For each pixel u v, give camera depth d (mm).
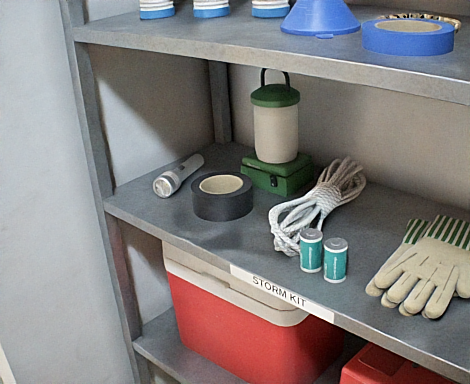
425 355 669
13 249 1040
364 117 1075
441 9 879
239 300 1033
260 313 1006
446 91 523
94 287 1219
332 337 1129
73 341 1213
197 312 1156
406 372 925
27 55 954
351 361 964
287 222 858
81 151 1100
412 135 1015
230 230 972
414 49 594
